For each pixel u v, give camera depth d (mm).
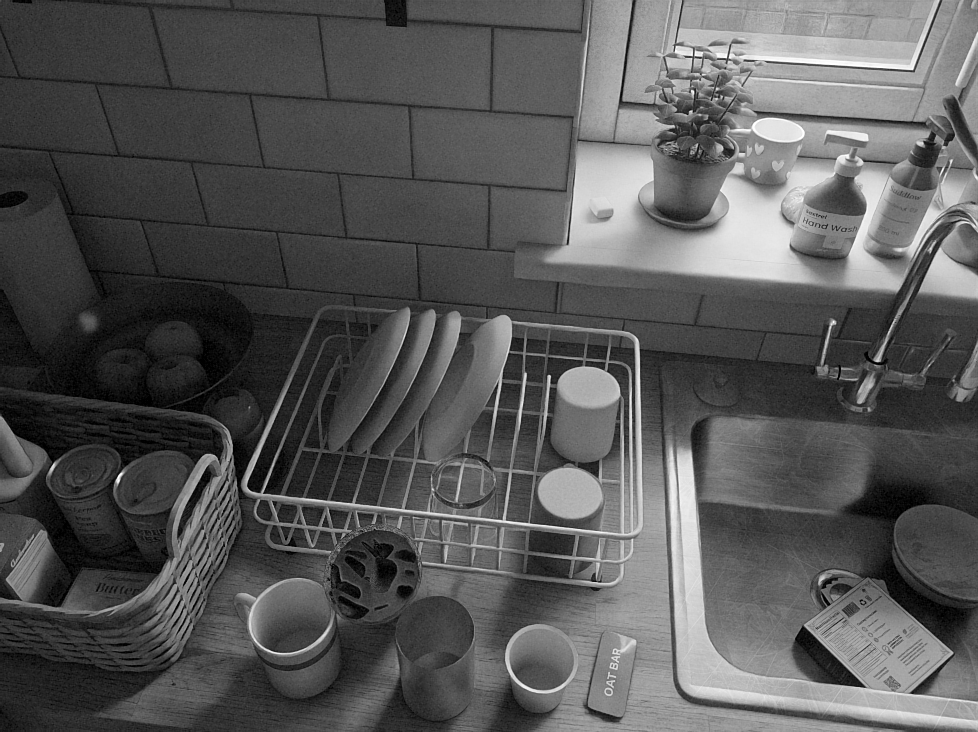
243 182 1075
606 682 807
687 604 876
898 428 1074
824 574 1104
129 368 1028
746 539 1146
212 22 930
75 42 969
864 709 794
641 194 1153
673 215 1117
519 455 1032
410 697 767
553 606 875
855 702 800
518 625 858
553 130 969
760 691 806
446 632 804
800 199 1121
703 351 1175
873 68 1197
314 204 1084
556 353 1176
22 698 792
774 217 1138
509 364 1157
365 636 846
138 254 1184
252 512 960
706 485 1178
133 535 849
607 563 831
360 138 1008
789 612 1062
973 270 1051
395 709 790
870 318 1098
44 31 964
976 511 1137
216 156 1052
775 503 1185
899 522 1095
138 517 811
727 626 1046
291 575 898
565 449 988
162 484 838
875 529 1162
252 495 824
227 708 788
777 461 1132
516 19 884
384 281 1161
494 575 902
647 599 883
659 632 854
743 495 1183
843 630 1002
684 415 1085
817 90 1209
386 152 1017
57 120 1045
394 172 1035
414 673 722
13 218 1002
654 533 947
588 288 1123
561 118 959
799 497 1171
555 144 981
